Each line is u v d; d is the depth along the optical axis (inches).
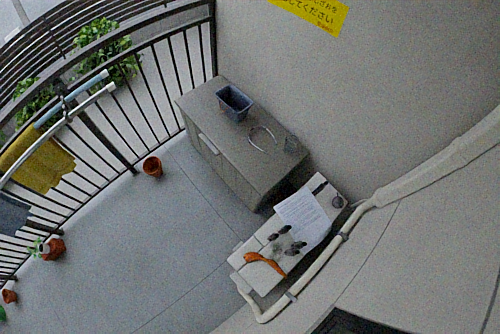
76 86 28.00
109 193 56.12
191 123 50.08
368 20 19.07
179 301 44.81
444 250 10.66
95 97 25.74
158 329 39.95
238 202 59.63
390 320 10.03
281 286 38.95
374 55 21.61
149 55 120.84
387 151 28.87
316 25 25.15
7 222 22.87
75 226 49.20
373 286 15.68
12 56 51.79
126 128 92.45
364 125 29.92
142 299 43.38
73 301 37.84
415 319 8.11
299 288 28.14
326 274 27.42
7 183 66.96
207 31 138.44
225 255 52.24
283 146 45.18
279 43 32.86
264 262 32.84
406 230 18.36
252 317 33.55
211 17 39.96
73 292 39.27
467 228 9.60
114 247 48.86
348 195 43.94
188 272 48.94
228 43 43.60
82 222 50.29
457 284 7.13
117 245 49.30
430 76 17.06
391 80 21.81
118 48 85.86
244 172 41.48
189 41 130.42
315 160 46.43
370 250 22.37
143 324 39.86
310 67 31.38
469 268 7.04
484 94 12.07
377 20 18.19
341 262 26.79
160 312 42.49
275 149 44.63
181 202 57.86
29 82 57.68
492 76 10.25
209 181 61.77
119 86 98.08
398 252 16.63
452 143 16.29
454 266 8.50
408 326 8.10
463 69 13.05
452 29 11.67
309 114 38.83
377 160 31.64
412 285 11.17
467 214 10.52
